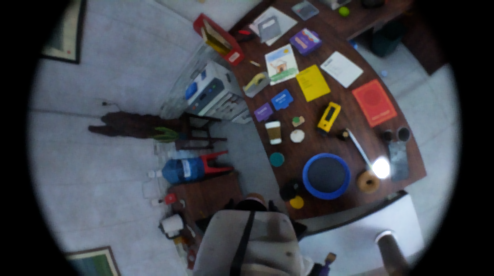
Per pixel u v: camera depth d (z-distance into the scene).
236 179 1.522
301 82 0.514
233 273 0.055
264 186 1.391
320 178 0.440
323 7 0.432
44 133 0.394
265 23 0.634
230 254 0.078
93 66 0.517
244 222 0.127
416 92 0.529
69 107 0.603
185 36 0.695
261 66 0.652
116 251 0.550
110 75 0.659
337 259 0.412
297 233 0.126
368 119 0.349
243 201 0.208
